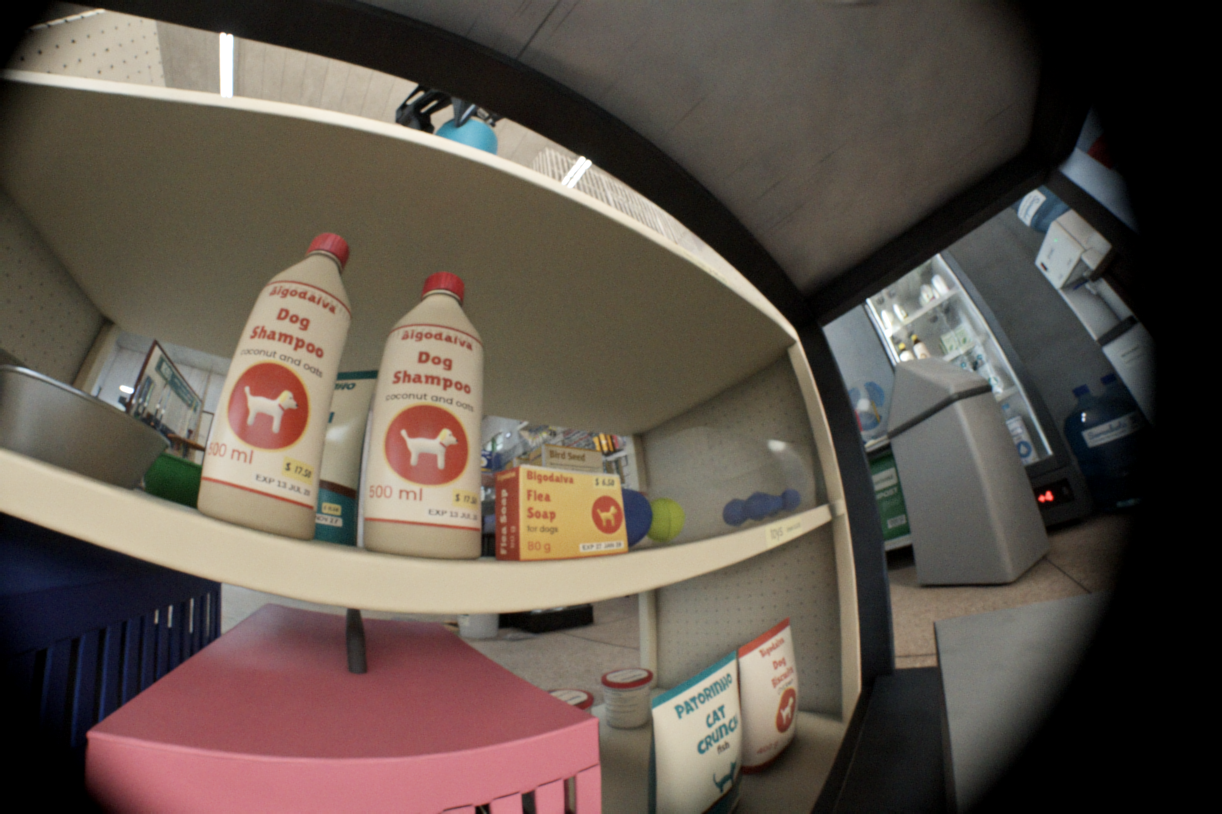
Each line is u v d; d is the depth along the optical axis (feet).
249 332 0.516
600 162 0.711
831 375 1.132
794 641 1.145
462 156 0.782
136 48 0.501
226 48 3.815
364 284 1.170
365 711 0.397
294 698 0.363
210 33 3.356
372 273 1.127
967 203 0.575
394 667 0.675
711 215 0.830
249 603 3.604
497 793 0.290
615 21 0.468
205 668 0.329
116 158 0.421
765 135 0.675
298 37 0.345
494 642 4.290
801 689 0.968
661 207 0.822
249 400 0.459
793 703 0.780
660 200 0.802
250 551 0.270
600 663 3.115
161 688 0.210
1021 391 1.732
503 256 1.116
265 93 5.375
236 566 0.252
